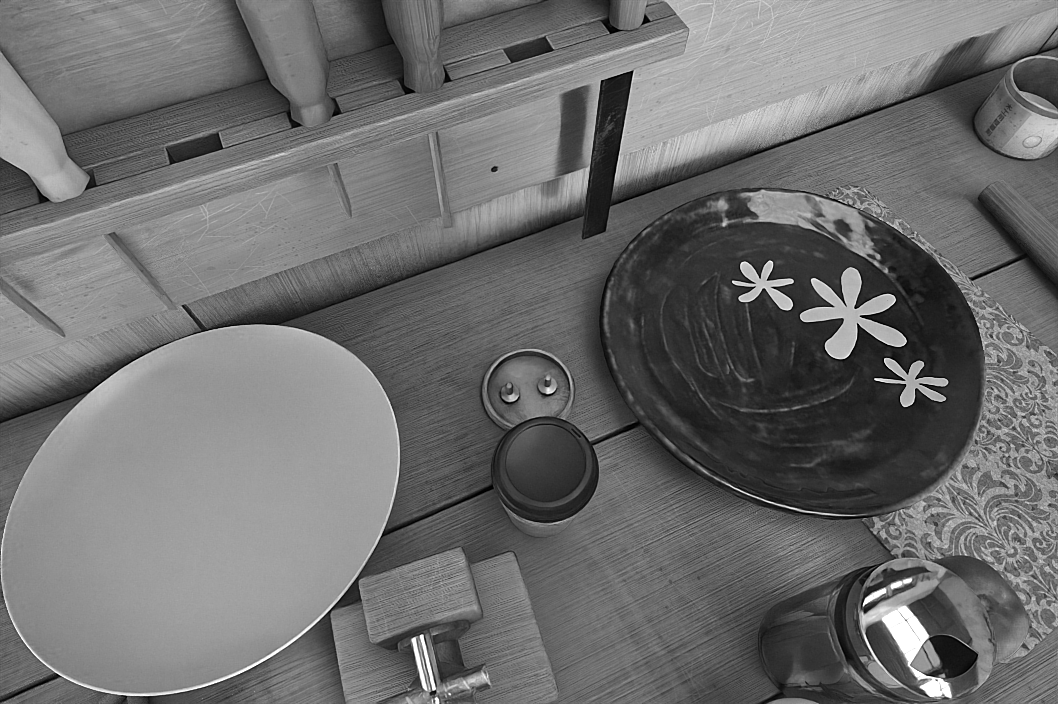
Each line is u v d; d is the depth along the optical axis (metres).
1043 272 0.592
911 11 0.554
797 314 0.558
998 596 0.413
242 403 0.522
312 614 0.414
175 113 0.350
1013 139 0.646
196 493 0.478
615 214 0.626
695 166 0.645
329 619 0.458
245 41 0.342
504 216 0.584
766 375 0.531
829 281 0.574
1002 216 0.610
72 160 0.320
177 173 0.330
